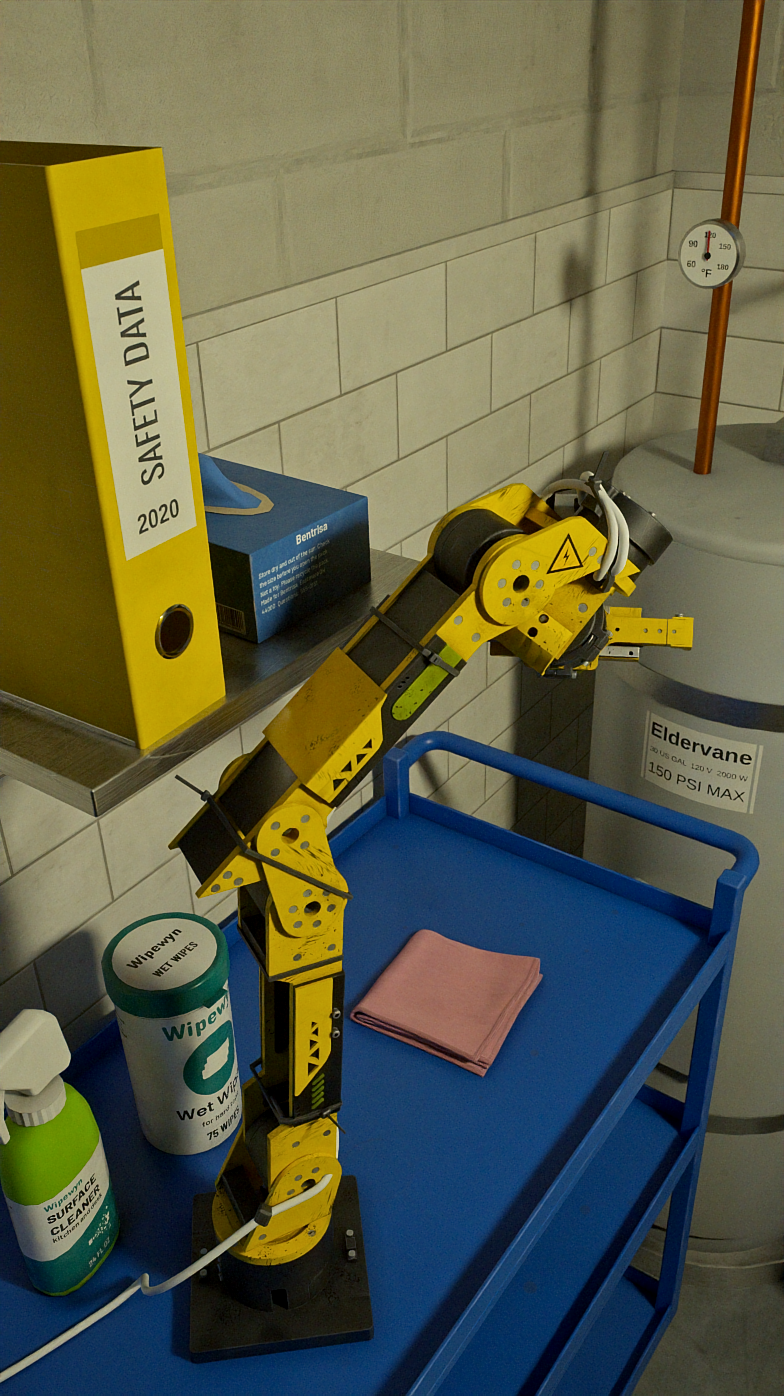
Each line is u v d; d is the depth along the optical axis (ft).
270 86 3.453
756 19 4.018
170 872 4.064
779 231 5.520
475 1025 3.922
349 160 3.820
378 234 4.045
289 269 3.736
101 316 1.951
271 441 3.858
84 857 3.696
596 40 4.827
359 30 3.688
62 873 3.637
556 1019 3.990
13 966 3.578
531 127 4.621
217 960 3.310
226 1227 3.044
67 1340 3.080
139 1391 2.969
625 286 5.601
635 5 4.999
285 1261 2.983
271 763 2.482
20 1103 2.924
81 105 2.957
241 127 3.407
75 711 2.399
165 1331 3.100
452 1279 3.201
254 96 3.413
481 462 4.981
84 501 2.090
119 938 3.402
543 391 5.242
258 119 3.451
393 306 4.184
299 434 3.963
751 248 5.626
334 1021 2.731
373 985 4.102
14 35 2.759
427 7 3.919
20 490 2.177
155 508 2.177
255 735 4.237
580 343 5.397
